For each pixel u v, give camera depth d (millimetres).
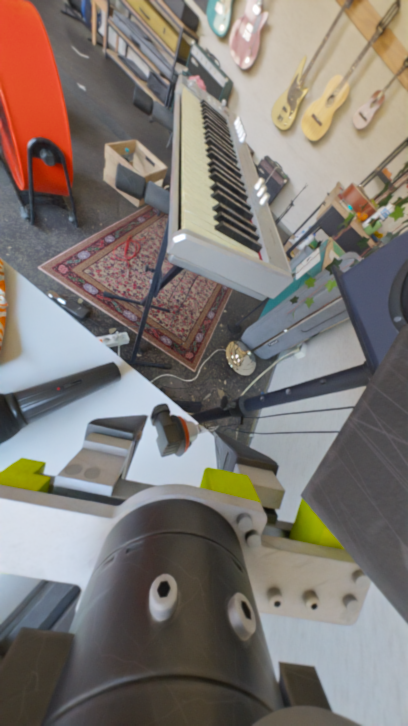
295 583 74
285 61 2364
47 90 808
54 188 1093
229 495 74
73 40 2564
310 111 2402
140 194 363
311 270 1388
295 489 822
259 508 72
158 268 830
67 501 69
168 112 563
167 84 2687
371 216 1824
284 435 1080
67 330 280
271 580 73
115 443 96
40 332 263
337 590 75
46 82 798
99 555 62
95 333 1116
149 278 1477
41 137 853
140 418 141
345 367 1064
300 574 74
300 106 2522
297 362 1482
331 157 2667
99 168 1738
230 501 71
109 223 1521
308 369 1314
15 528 66
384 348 187
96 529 67
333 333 1367
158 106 550
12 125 803
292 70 2380
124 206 1688
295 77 2312
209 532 59
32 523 66
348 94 2300
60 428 231
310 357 1391
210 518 64
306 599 73
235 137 542
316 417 990
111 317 1204
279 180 2762
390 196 795
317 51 2132
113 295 1234
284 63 2376
